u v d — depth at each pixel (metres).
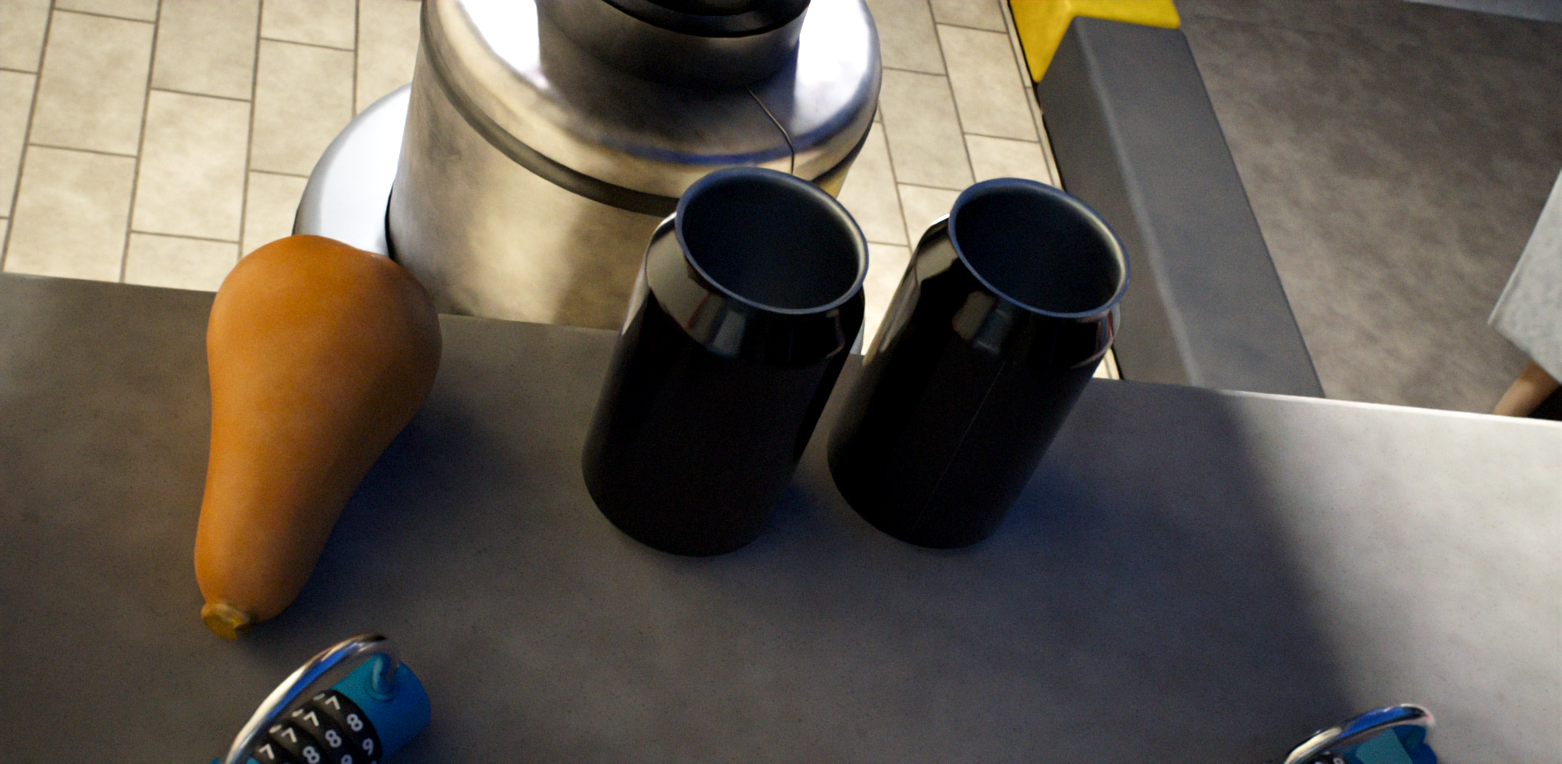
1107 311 0.566
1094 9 2.275
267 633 0.549
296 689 0.469
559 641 0.573
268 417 0.542
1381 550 0.691
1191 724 0.616
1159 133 2.143
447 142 0.874
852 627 0.605
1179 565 0.660
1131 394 0.710
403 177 0.936
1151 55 2.239
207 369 0.604
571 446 0.623
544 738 0.550
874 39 0.916
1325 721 0.632
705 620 0.592
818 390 0.551
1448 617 0.678
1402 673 0.655
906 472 0.602
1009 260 0.618
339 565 0.570
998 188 0.584
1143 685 0.621
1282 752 0.619
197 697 0.531
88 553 0.551
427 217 0.913
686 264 0.530
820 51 0.895
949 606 0.621
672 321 0.532
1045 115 2.300
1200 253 2.023
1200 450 0.700
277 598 0.536
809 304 0.591
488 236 0.882
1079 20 2.250
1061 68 2.268
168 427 0.586
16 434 0.571
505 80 0.828
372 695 0.515
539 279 0.884
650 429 0.561
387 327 0.557
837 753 0.573
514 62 0.832
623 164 0.825
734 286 0.601
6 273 0.610
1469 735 0.645
